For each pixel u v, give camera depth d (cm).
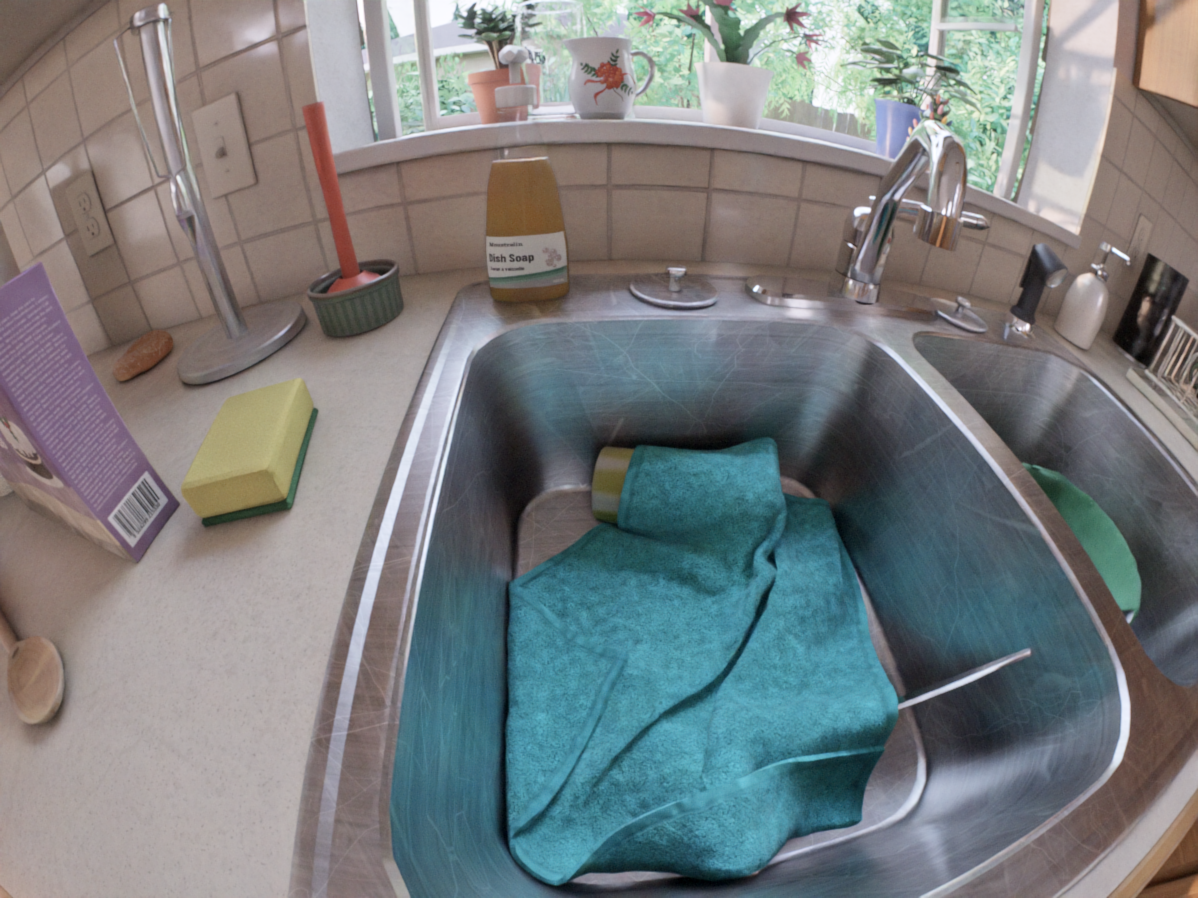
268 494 20.6
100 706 12.5
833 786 23.6
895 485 33.4
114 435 16.9
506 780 26.5
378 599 17.8
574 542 43.1
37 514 21.4
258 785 11.8
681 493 37.3
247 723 13.5
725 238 46.1
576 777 26.2
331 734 13.4
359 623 16.8
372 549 19.5
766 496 35.0
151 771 11.1
